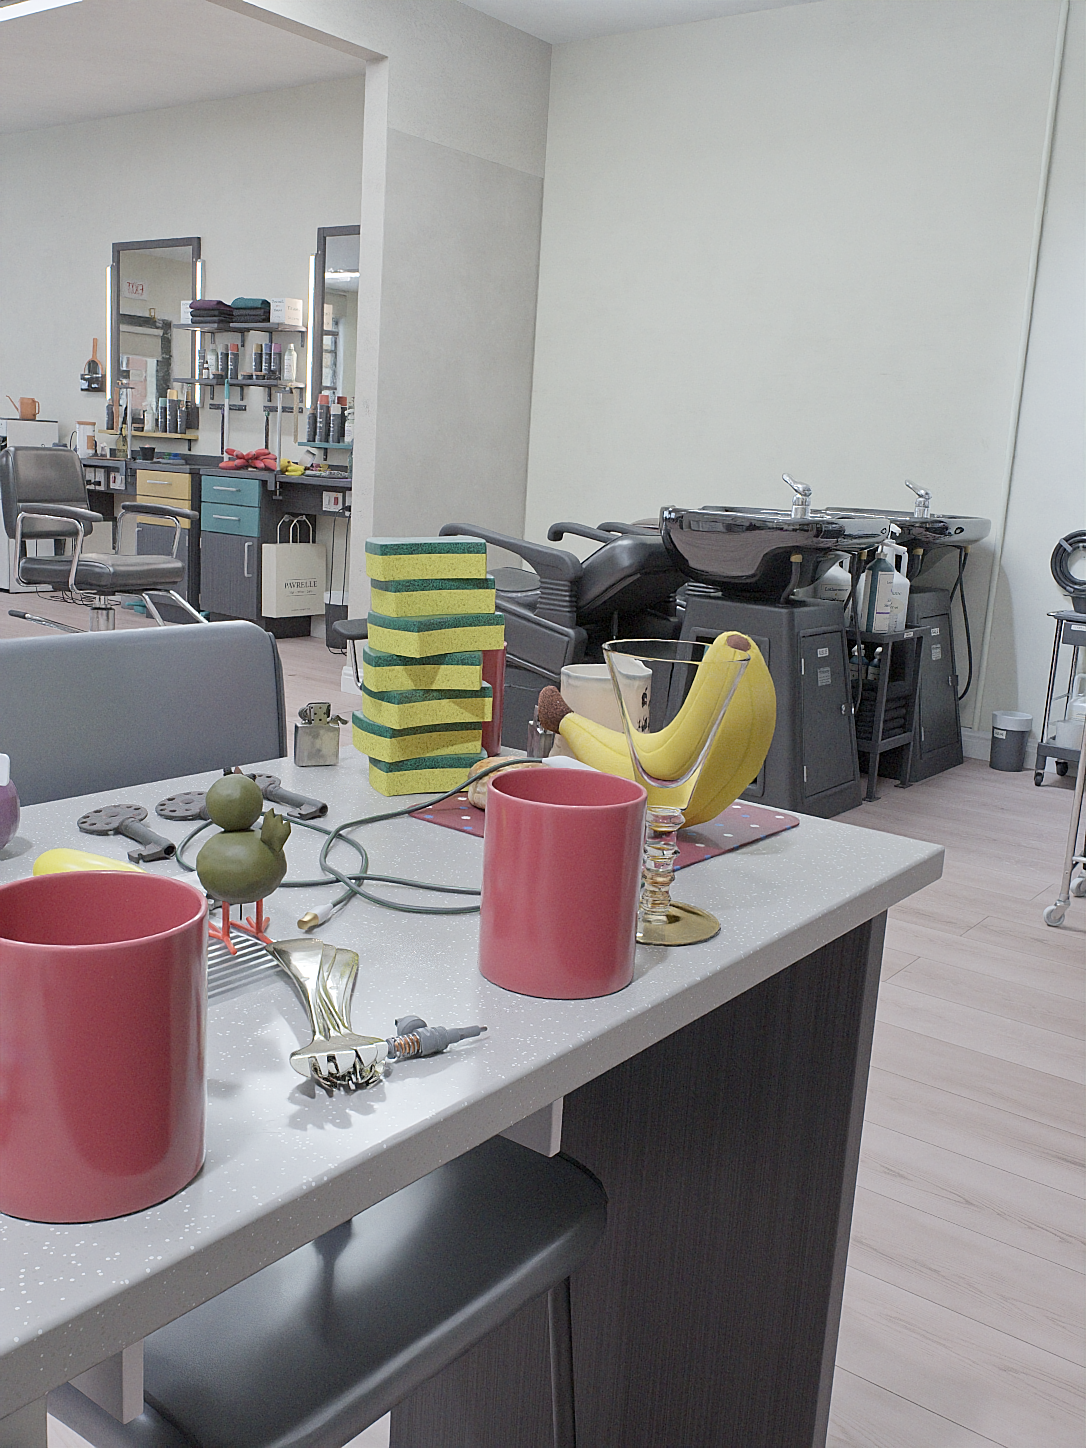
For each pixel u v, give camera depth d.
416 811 0.966
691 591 4.891
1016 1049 2.461
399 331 5.321
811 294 5.200
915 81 4.861
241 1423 0.780
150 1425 0.774
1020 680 4.891
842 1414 1.480
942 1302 1.693
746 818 1.001
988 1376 1.557
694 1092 1.068
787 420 5.324
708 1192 1.072
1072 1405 1.516
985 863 3.644
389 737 0.998
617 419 5.804
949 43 4.772
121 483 7.541
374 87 5.108
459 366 5.635
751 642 0.850
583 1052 0.613
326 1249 0.939
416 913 0.763
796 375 5.278
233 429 7.298
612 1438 1.164
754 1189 1.045
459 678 1.003
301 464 6.858
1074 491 4.698
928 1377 1.549
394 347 5.314
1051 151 4.610
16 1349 0.388
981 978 2.802
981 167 4.757
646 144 5.558
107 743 1.074
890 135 4.940
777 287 5.282
